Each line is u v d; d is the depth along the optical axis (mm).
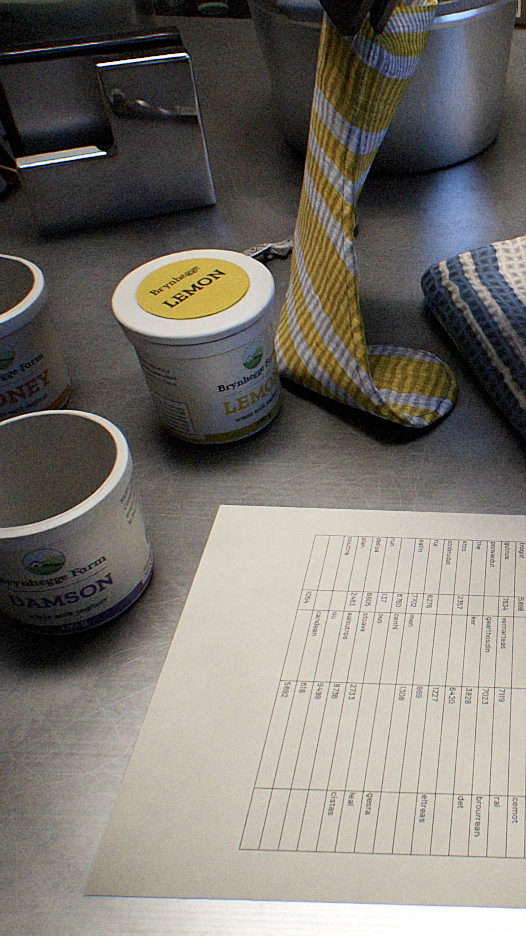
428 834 316
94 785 325
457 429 467
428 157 658
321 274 458
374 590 391
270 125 715
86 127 570
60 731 340
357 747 339
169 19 875
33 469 382
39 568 340
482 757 337
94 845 310
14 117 547
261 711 348
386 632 376
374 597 389
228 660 364
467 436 464
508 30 647
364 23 411
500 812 323
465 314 502
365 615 382
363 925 294
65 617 361
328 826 317
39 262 566
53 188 565
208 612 380
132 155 571
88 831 313
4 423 365
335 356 451
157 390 434
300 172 661
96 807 320
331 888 302
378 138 454
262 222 609
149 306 414
